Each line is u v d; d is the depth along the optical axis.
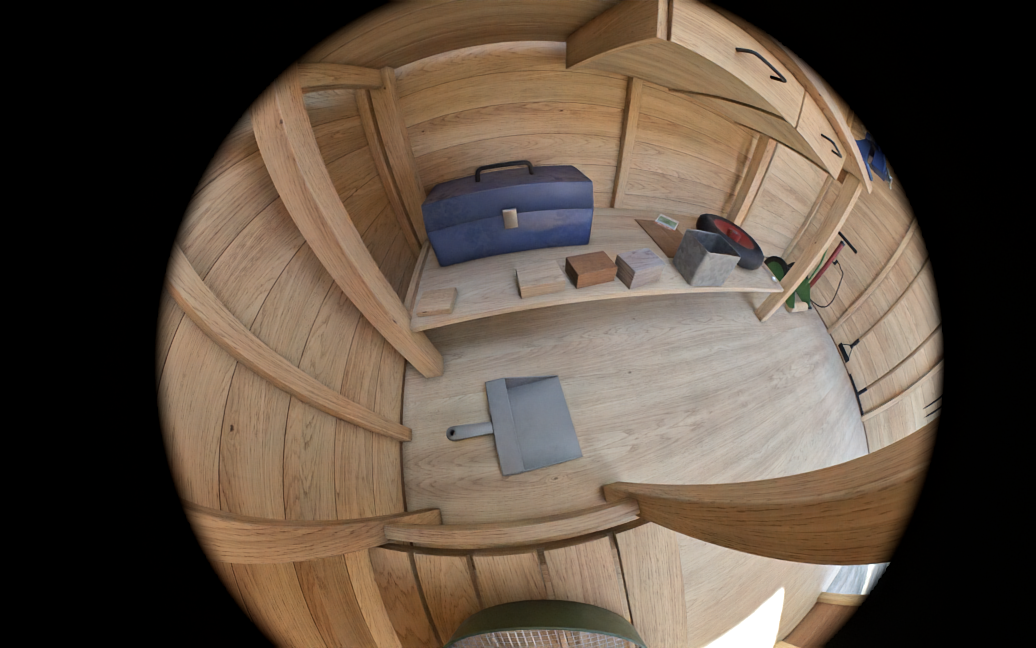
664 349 0.666
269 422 0.140
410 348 0.479
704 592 0.301
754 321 0.742
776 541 0.054
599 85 0.315
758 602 0.208
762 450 0.489
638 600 0.182
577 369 0.635
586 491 0.483
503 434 0.483
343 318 0.357
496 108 0.368
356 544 0.166
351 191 0.314
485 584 0.201
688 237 0.454
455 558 0.218
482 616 0.157
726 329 0.712
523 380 0.588
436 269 0.541
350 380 0.367
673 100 0.324
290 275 0.192
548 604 0.179
